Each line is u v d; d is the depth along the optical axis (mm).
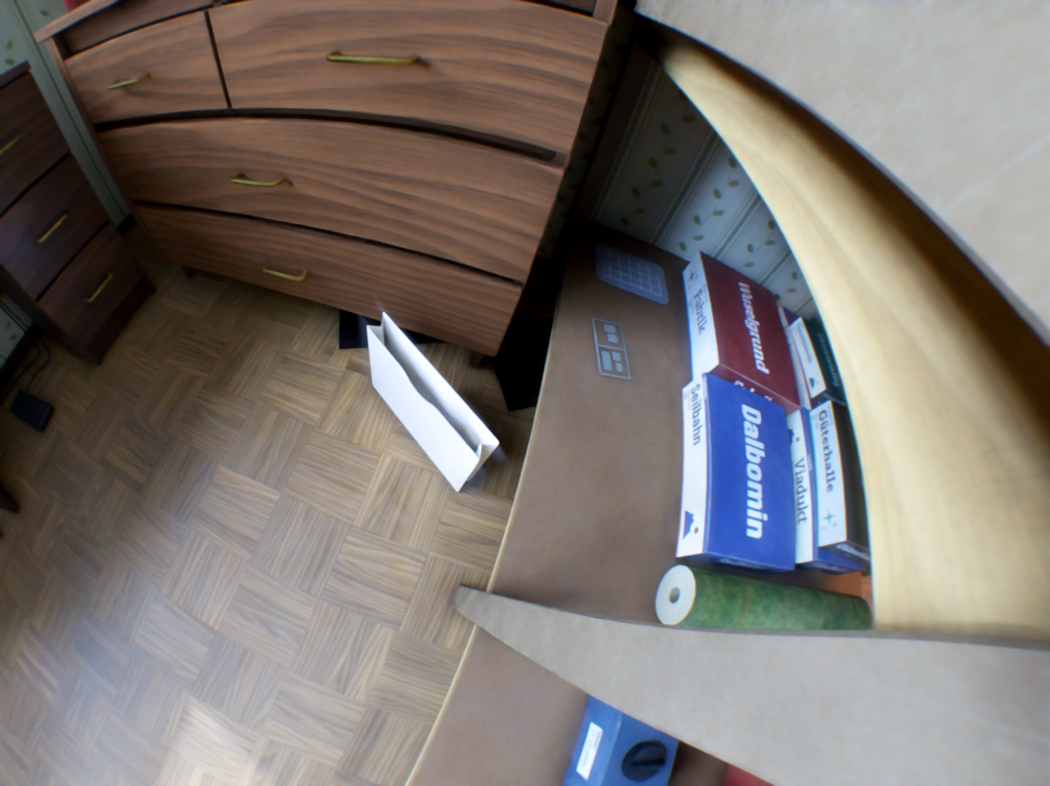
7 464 704
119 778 366
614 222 794
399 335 633
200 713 481
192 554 646
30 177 473
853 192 66
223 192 599
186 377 850
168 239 797
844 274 74
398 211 518
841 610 262
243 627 581
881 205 54
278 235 657
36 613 525
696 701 74
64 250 632
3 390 823
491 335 682
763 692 52
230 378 849
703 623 316
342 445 771
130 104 453
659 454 500
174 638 555
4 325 786
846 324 72
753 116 130
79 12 281
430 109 365
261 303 963
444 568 649
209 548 654
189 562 637
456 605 572
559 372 573
